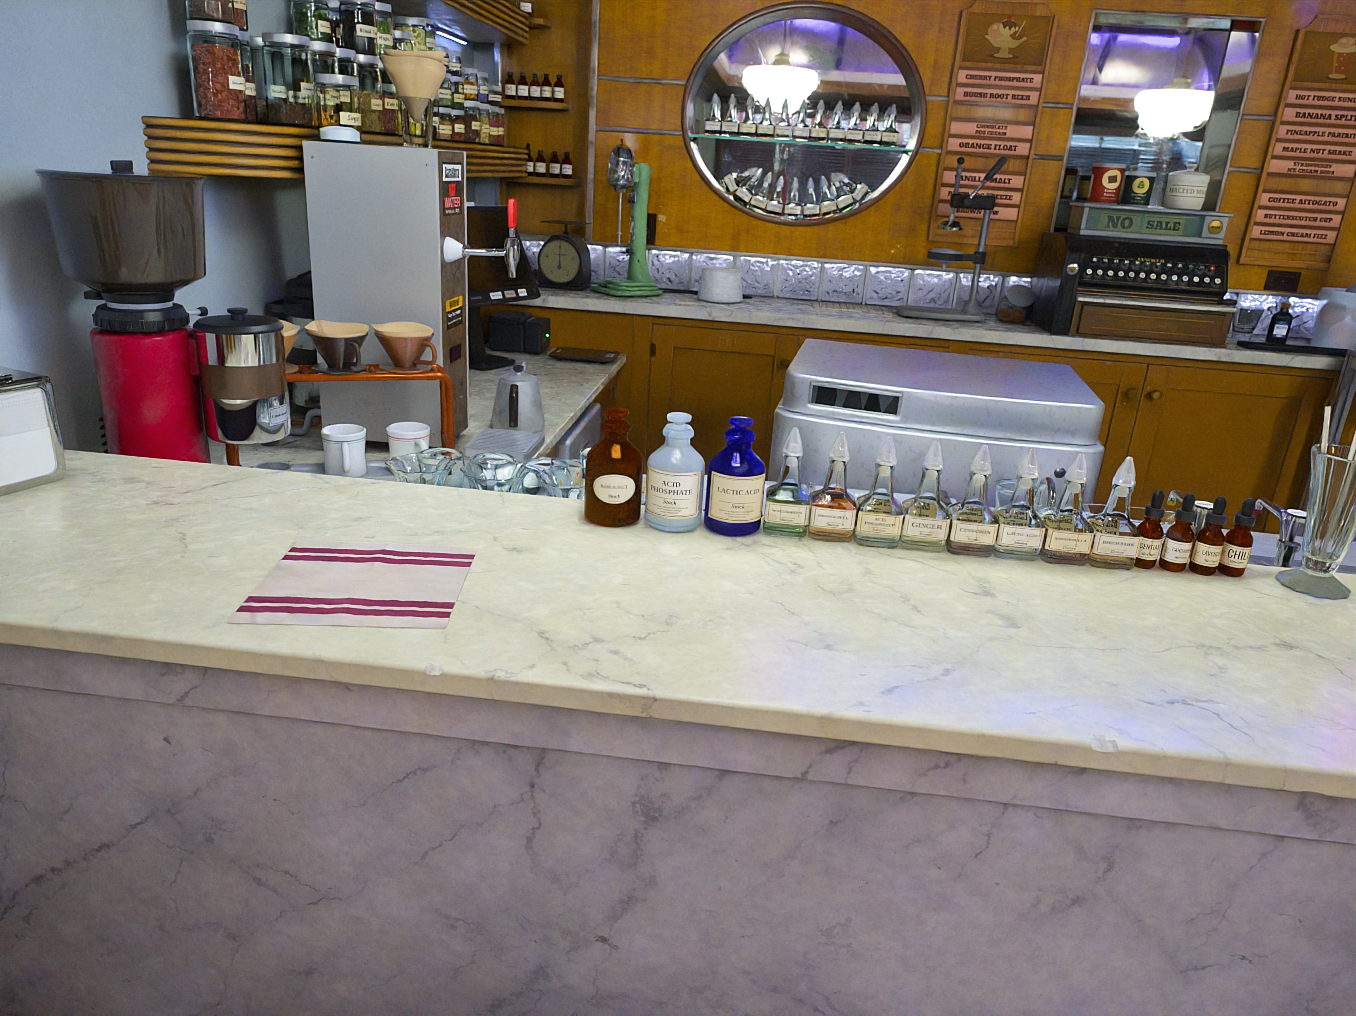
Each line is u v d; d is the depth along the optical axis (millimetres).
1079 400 2124
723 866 977
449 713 936
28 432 1245
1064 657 991
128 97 1737
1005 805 916
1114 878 931
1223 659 1010
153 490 1283
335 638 931
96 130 1665
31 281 1553
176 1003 1133
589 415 2731
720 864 977
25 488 1254
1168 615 1108
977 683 928
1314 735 876
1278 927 929
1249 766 830
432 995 1083
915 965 993
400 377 1846
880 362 2409
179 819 1035
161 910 1084
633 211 3376
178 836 1044
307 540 1153
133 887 1077
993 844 933
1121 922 947
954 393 2111
